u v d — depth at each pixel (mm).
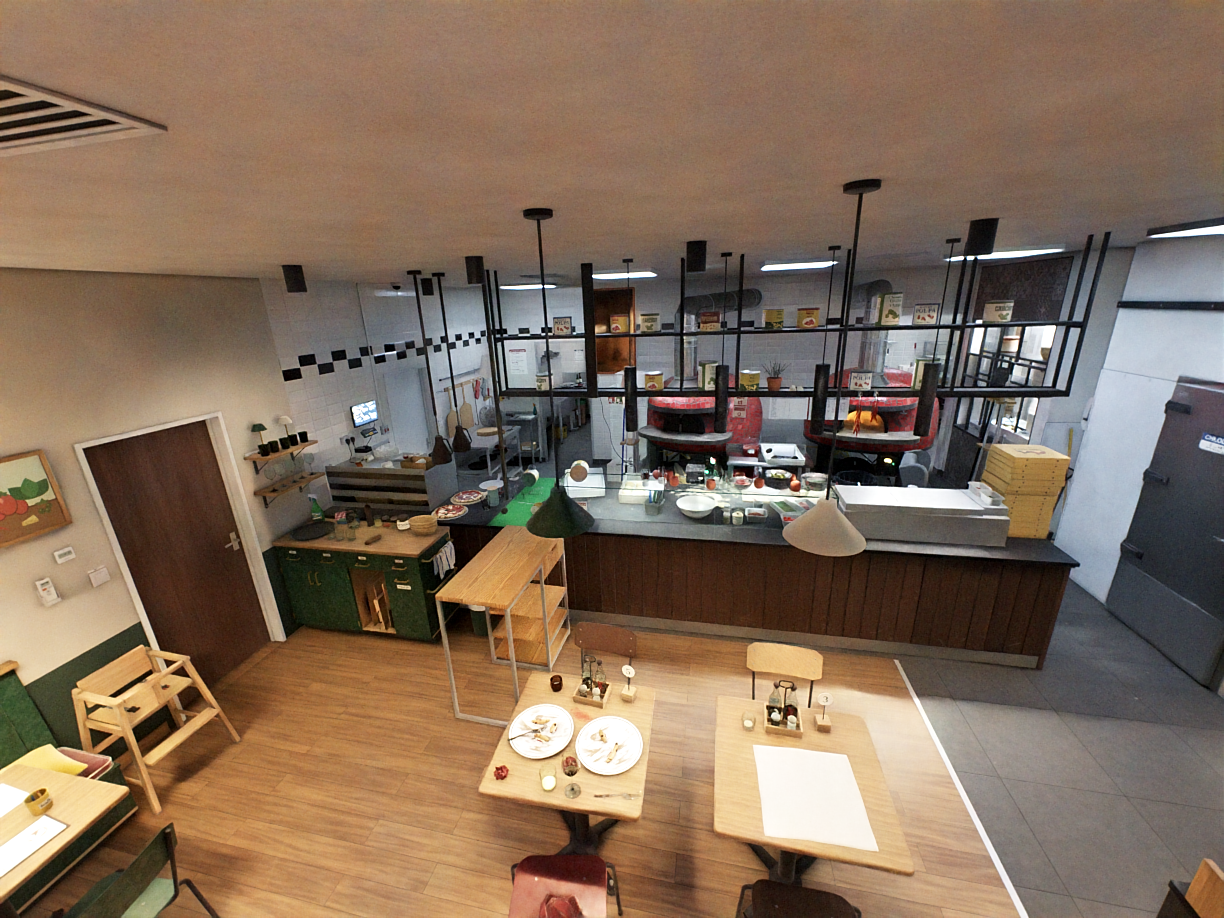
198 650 3635
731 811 1933
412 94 712
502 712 3391
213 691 3694
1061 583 3350
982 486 3713
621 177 1235
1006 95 809
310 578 4110
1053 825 2538
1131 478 4020
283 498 4197
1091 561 4413
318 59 603
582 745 2236
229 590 3858
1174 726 3070
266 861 2525
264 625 4173
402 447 5971
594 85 708
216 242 2002
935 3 540
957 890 2281
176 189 1171
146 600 3288
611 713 2418
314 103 728
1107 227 2831
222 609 3807
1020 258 5580
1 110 703
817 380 3520
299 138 869
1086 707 3235
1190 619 3450
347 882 2416
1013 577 3408
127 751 3102
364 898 2347
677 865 2429
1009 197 1741
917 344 10016
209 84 656
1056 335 4956
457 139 908
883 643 3784
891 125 932
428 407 6400
